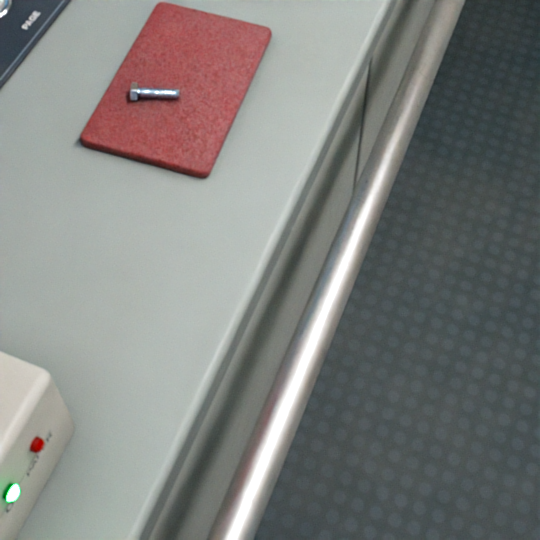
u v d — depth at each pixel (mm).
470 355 1428
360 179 663
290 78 706
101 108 668
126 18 738
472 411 1372
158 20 726
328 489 1291
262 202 633
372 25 746
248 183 643
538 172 1656
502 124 1723
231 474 921
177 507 717
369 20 749
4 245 603
